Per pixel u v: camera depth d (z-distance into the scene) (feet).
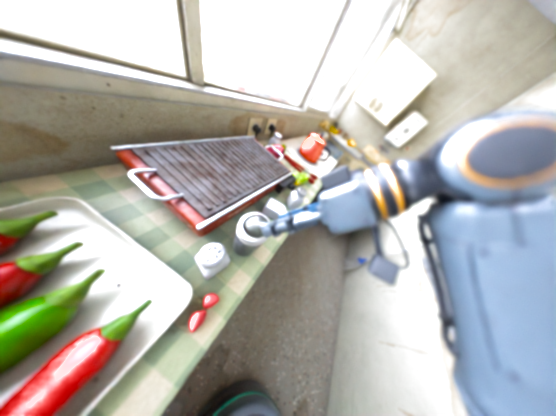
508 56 3.951
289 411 2.328
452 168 0.293
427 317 2.363
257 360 2.492
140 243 0.761
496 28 3.814
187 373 0.593
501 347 0.282
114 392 0.493
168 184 0.802
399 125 5.479
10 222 0.530
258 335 2.703
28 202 0.602
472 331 0.321
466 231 0.301
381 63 4.633
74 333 0.514
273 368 2.537
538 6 3.402
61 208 0.677
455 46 4.256
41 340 0.438
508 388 0.279
